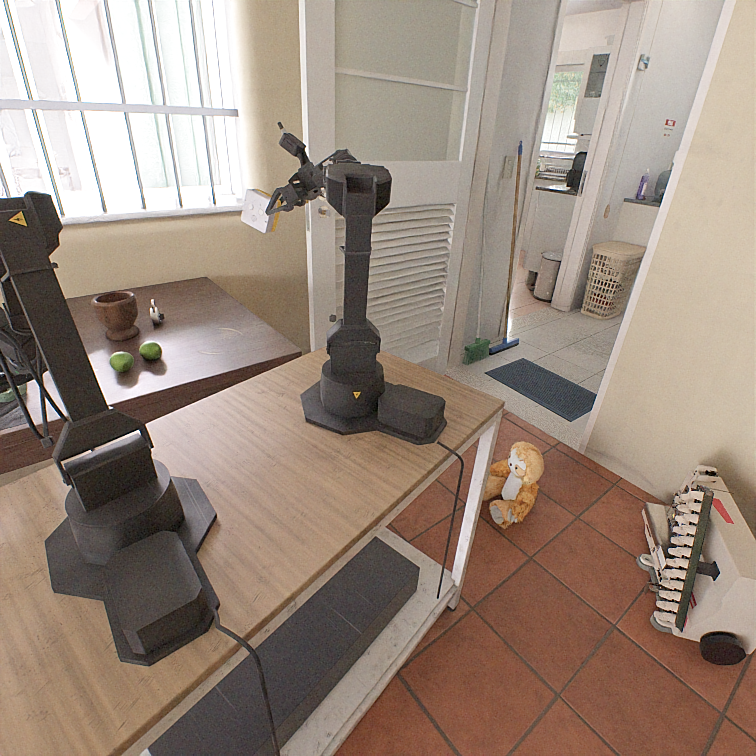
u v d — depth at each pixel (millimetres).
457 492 795
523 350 2909
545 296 3770
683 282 1459
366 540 634
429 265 2107
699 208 1363
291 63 1502
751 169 1233
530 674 1141
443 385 972
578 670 1154
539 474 1527
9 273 440
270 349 1111
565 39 4876
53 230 483
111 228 1378
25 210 448
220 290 1485
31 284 455
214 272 1649
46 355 468
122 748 382
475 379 2527
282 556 566
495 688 1108
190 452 736
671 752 990
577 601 1332
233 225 1619
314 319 1758
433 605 1149
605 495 1746
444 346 2426
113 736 384
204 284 1533
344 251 677
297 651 935
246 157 1545
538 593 1352
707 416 1512
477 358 2707
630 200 3384
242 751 772
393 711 1053
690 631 1187
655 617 1271
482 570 1419
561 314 3547
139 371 984
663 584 1222
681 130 3566
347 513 636
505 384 2490
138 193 1457
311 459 736
